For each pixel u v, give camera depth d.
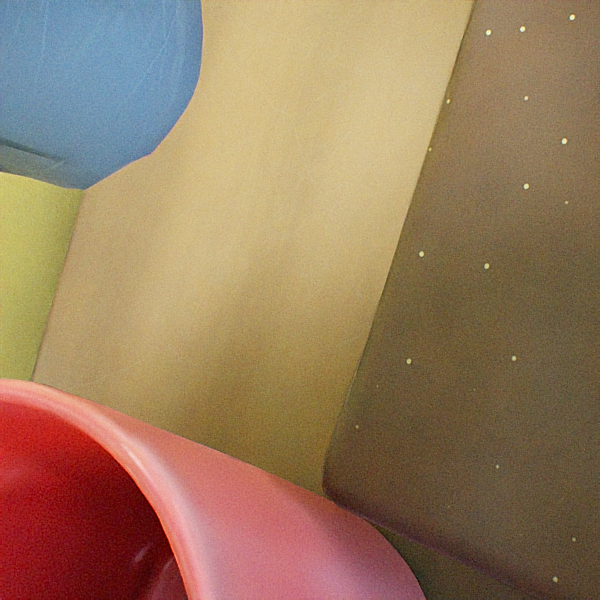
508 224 0.277
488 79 0.283
